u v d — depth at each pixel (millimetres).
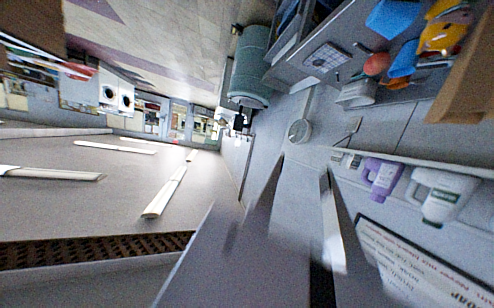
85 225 1477
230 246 61
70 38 2651
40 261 1009
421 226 503
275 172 118
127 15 1657
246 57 1358
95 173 2420
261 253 60
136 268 1163
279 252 61
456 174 383
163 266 1233
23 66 3519
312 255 60
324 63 586
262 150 2070
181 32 1753
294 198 1211
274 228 1443
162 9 1447
